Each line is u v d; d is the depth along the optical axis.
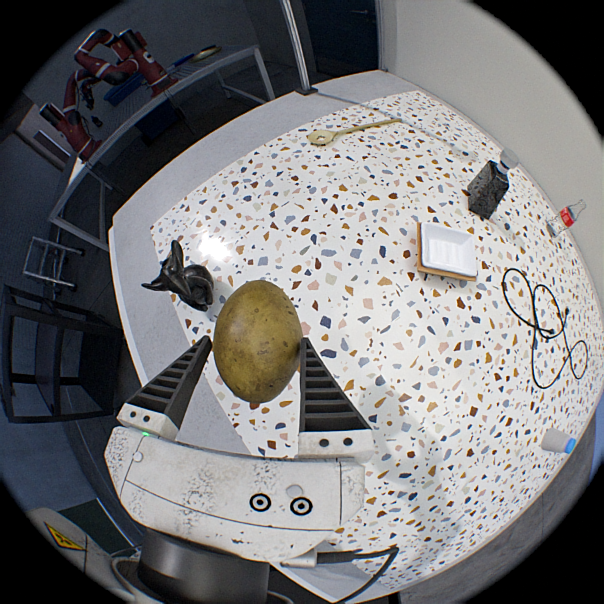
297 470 0.071
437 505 0.259
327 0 0.600
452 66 0.303
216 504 0.056
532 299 0.306
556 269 0.297
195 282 0.351
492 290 0.339
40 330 0.803
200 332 0.430
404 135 0.452
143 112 0.799
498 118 0.328
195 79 0.802
